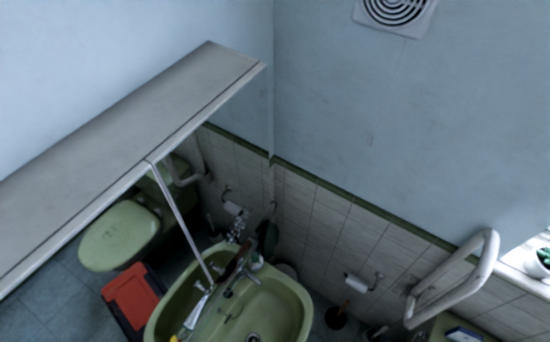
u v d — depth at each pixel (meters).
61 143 0.468
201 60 0.602
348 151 1.007
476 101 0.675
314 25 0.768
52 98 0.436
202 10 0.598
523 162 0.708
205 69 0.584
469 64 0.633
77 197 0.410
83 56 0.446
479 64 0.623
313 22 0.764
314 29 0.776
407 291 1.384
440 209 0.954
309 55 0.837
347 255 1.489
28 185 0.421
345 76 0.819
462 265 1.062
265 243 1.495
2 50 0.364
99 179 0.428
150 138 0.475
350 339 1.936
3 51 0.365
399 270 1.316
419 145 0.836
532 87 0.598
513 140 0.687
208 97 0.535
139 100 0.529
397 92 0.766
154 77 0.569
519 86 0.610
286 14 0.791
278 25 0.828
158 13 0.519
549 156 0.668
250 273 1.281
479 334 1.239
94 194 0.413
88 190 0.417
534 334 1.099
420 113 0.770
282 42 0.858
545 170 0.693
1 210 0.397
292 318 1.373
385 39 0.694
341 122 0.938
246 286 1.329
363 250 1.371
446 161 0.823
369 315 1.860
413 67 0.701
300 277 2.092
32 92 0.411
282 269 1.928
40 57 0.401
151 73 0.562
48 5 0.383
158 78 0.567
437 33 0.627
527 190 0.750
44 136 0.450
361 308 1.855
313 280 1.990
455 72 0.658
